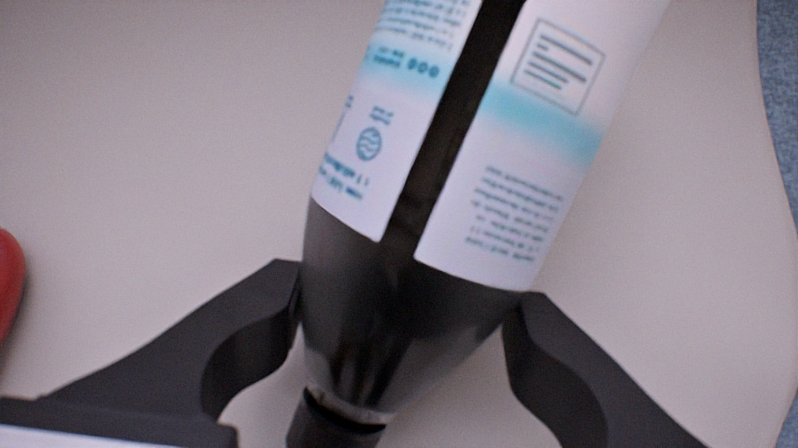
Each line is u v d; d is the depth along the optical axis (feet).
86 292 0.593
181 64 0.621
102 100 0.617
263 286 0.472
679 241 0.605
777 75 0.630
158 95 0.616
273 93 0.619
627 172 0.613
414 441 0.583
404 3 0.402
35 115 0.614
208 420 0.320
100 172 0.609
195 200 0.605
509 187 0.384
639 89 0.623
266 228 0.599
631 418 0.393
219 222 0.603
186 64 0.621
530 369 0.466
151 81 0.618
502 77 0.366
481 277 0.400
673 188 0.611
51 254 0.598
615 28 0.375
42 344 0.588
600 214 0.607
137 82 0.618
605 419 0.390
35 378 0.585
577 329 0.476
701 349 0.590
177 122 0.612
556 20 0.360
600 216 0.606
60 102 0.616
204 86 0.618
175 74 0.619
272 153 0.611
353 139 0.415
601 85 0.388
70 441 0.288
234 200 0.605
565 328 0.475
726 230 0.607
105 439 0.292
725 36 0.628
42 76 0.619
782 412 0.581
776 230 0.605
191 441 0.298
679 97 0.622
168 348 0.394
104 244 0.599
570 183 0.416
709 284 0.598
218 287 0.596
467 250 0.390
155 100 0.615
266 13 0.627
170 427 0.303
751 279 0.601
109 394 0.352
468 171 0.377
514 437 0.586
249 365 0.452
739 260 0.603
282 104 0.617
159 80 0.618
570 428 0.443
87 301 0.592
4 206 0.604
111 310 0.591
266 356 0.461
